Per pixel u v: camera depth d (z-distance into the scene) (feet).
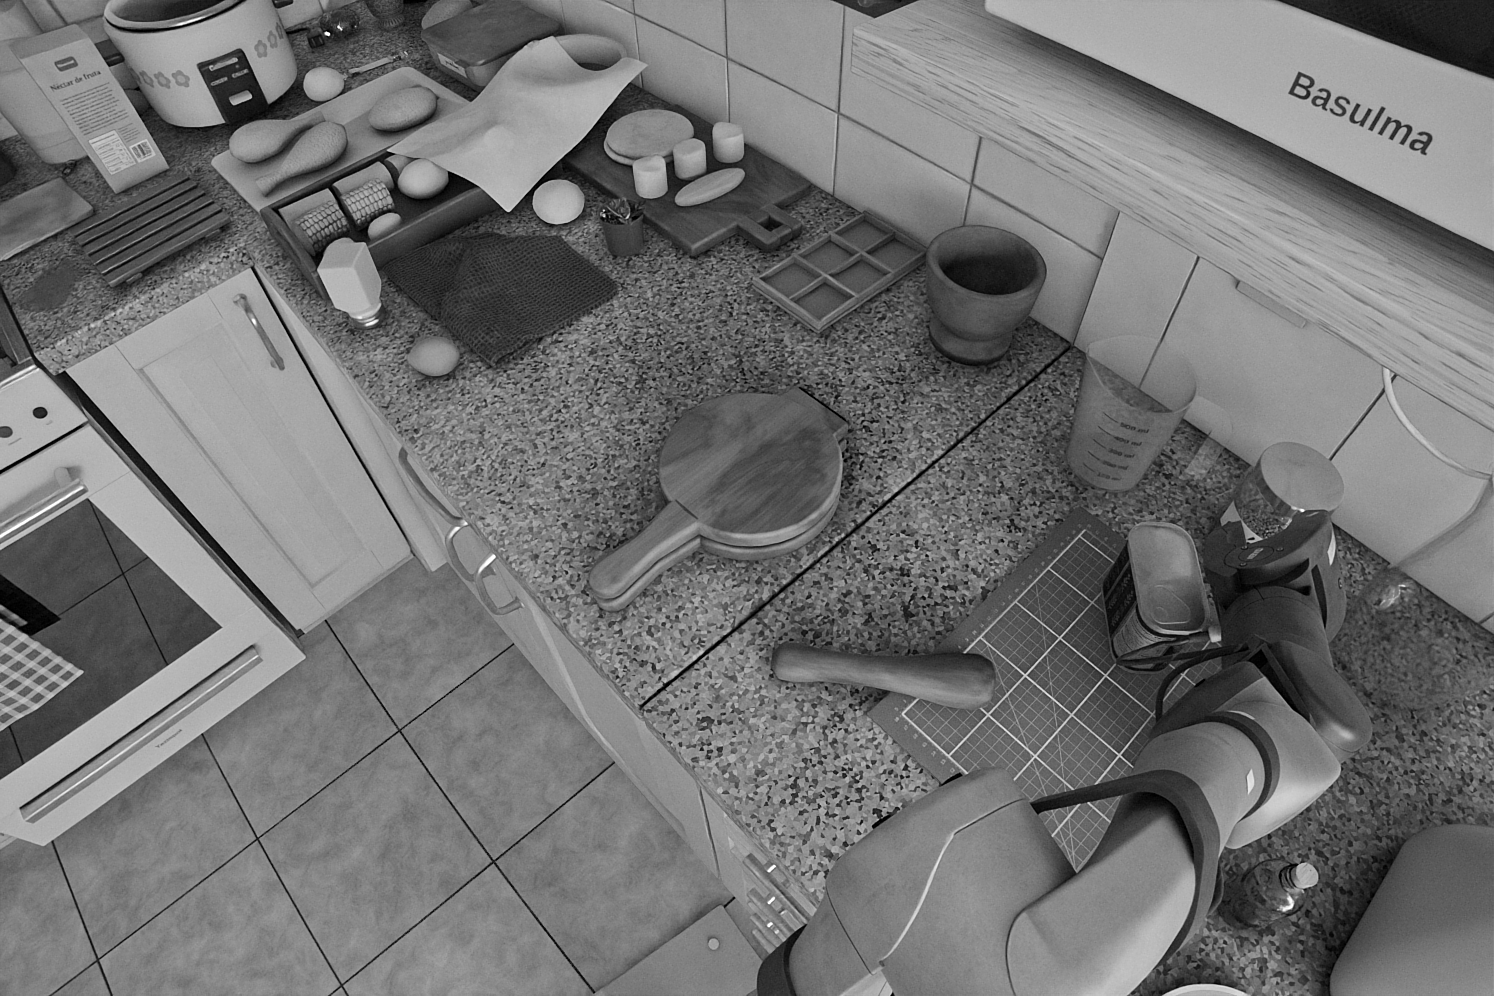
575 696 4.543
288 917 4.671
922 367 3.014
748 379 2.988
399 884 4.797
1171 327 2.693
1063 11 1.105
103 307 3.324
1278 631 1.551
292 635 5.431
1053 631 2.412
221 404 4.063
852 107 3.219
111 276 3.355
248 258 3.597
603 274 3.306
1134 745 2.213
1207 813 0.787
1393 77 0.859
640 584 2.475
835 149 3.441
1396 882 1.868
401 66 4.413
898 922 0.744
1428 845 1.871
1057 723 2.256
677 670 2.376
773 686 2.344
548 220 3.470
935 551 2.583
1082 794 0.852
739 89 3.645
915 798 2.161
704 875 4.845
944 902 0.733
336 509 5.070
